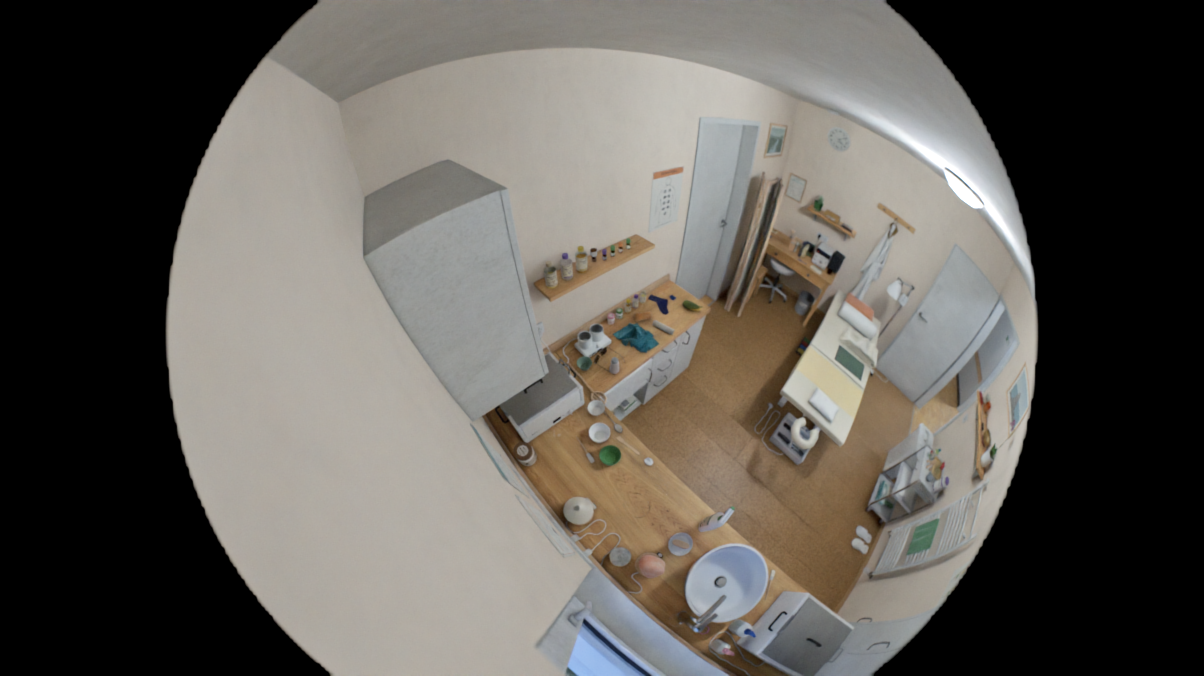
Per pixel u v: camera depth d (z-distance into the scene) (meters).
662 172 1.571
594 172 1.290
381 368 0.274
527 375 0.961
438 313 0.601
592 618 0.596
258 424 0.051
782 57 0.406
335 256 0.245
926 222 1.521
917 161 1.279
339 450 0.109
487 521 0.300
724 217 2.717
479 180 0.587
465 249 0.561
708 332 3.151
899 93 0.184
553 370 1.568
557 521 1.179
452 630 0.078
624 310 2.134
